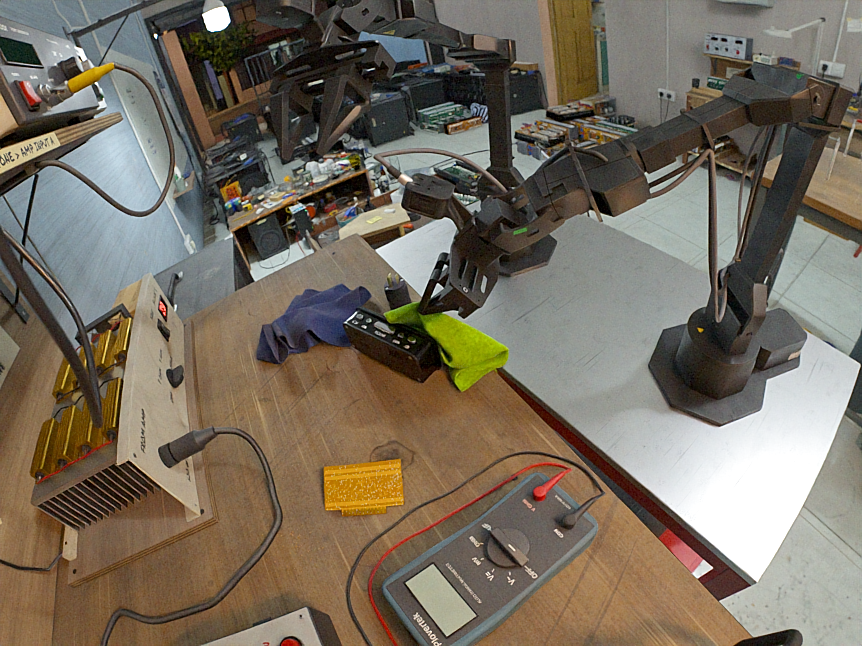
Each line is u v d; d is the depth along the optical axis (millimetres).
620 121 3212
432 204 403
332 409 552
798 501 363
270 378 619
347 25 351
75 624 325
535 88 4285
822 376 477
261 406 578
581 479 411
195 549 409
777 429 444
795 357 506
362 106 364
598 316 691
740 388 492
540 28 3821
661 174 2731
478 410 509
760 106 264
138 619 329
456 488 432
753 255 409
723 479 422
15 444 420
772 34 1510
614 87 3483
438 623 290
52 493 365
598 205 374
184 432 520
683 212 2283
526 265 821
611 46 3199
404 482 452
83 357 544
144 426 405
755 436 449
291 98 377
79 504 396
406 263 921
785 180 335
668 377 554
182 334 726
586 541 323
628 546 341
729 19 2067
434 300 518
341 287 742
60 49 286
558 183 366
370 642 314
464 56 615
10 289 534
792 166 320
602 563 336
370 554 390
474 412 508
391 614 337
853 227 680
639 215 2329
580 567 339
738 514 382
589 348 642
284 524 429
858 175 802
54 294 719
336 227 2795
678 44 2582
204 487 462
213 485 481
